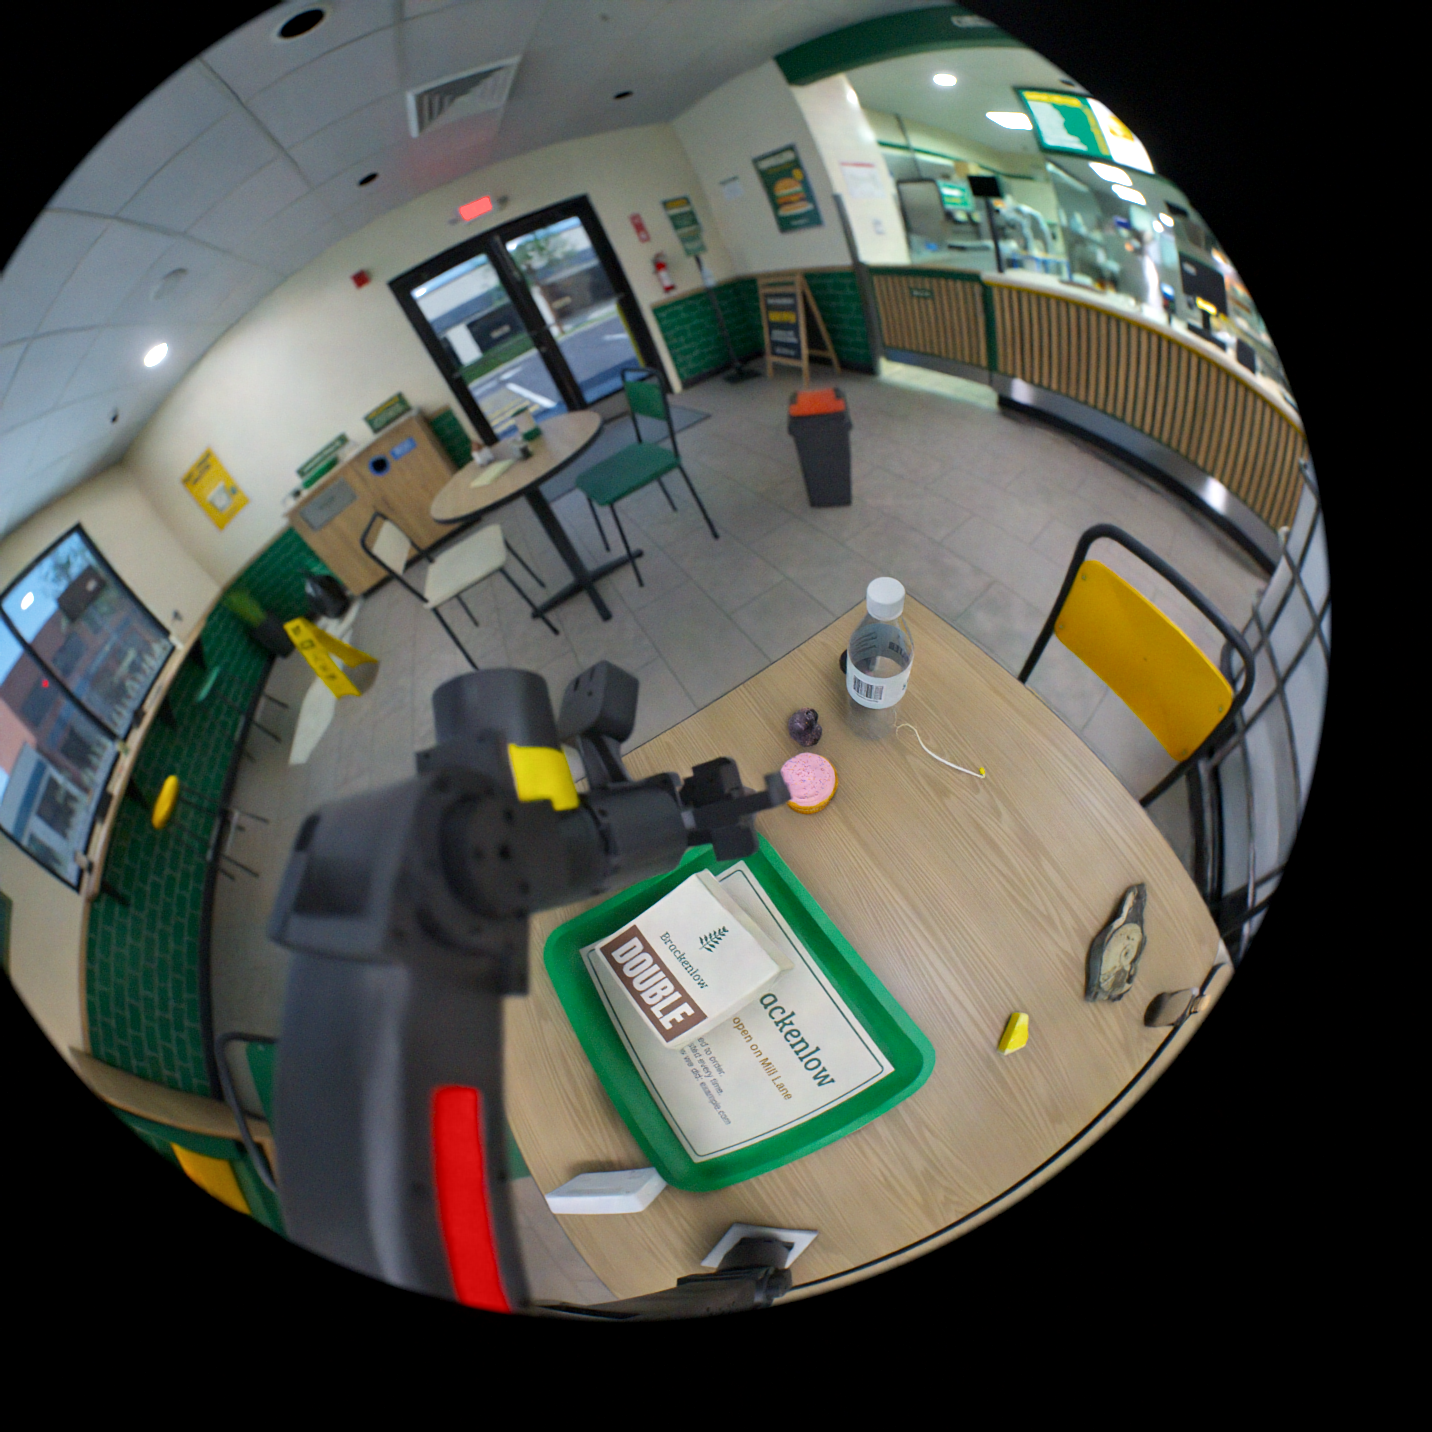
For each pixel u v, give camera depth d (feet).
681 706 4.710
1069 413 4.340
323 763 6.594
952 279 4.919
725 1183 0.402
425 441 9.073
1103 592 1.146
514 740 0.587
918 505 5.248
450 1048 0.203
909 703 1.362
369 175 4.252
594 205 8.130
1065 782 0.858
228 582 10.127
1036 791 0.909
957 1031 0.549
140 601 6.665
